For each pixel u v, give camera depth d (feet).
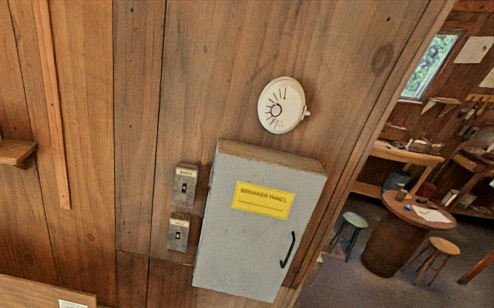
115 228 3.557
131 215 3.382
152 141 2.772
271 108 2.236
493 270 11.409
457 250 9.387
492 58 11.007
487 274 11.188
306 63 2.086
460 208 13.663
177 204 3.012
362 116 2.221
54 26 2.262
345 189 2.636
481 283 10.750
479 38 10.733
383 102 2.130
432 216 8.839
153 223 3.393
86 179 3.187
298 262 3.295
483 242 12.926
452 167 13.320
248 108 2.394
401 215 8.770
